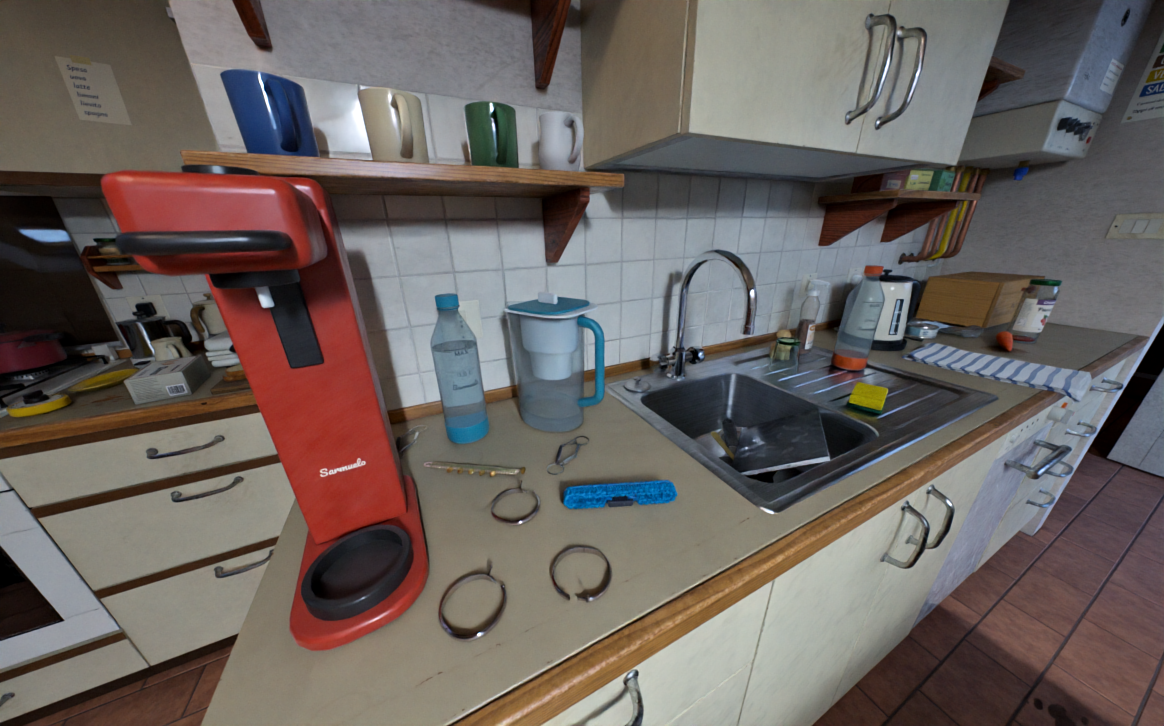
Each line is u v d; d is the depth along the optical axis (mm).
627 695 398
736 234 998
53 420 785
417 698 300
